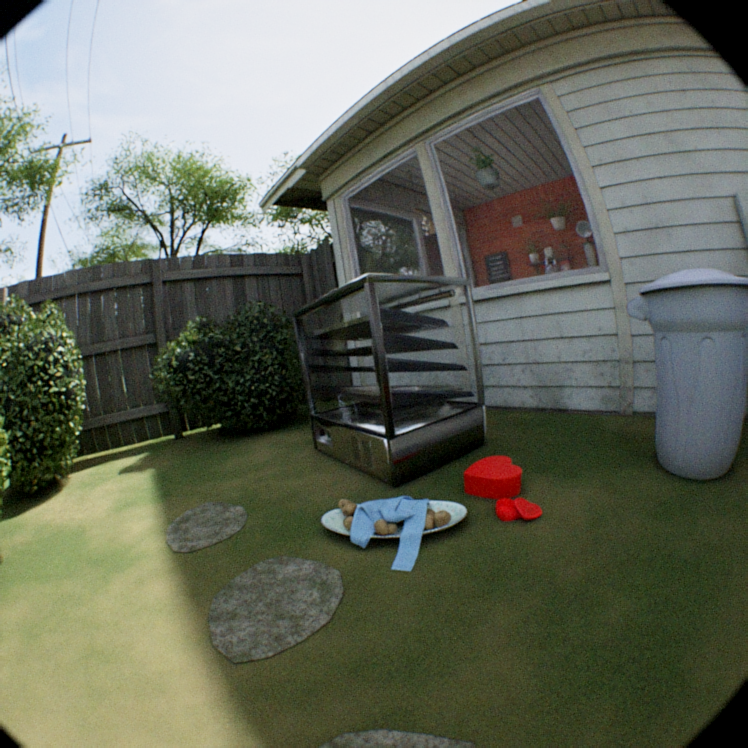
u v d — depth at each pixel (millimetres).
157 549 837
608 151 1011
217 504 1198
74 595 504
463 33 994
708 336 486
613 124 894
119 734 150
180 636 469
